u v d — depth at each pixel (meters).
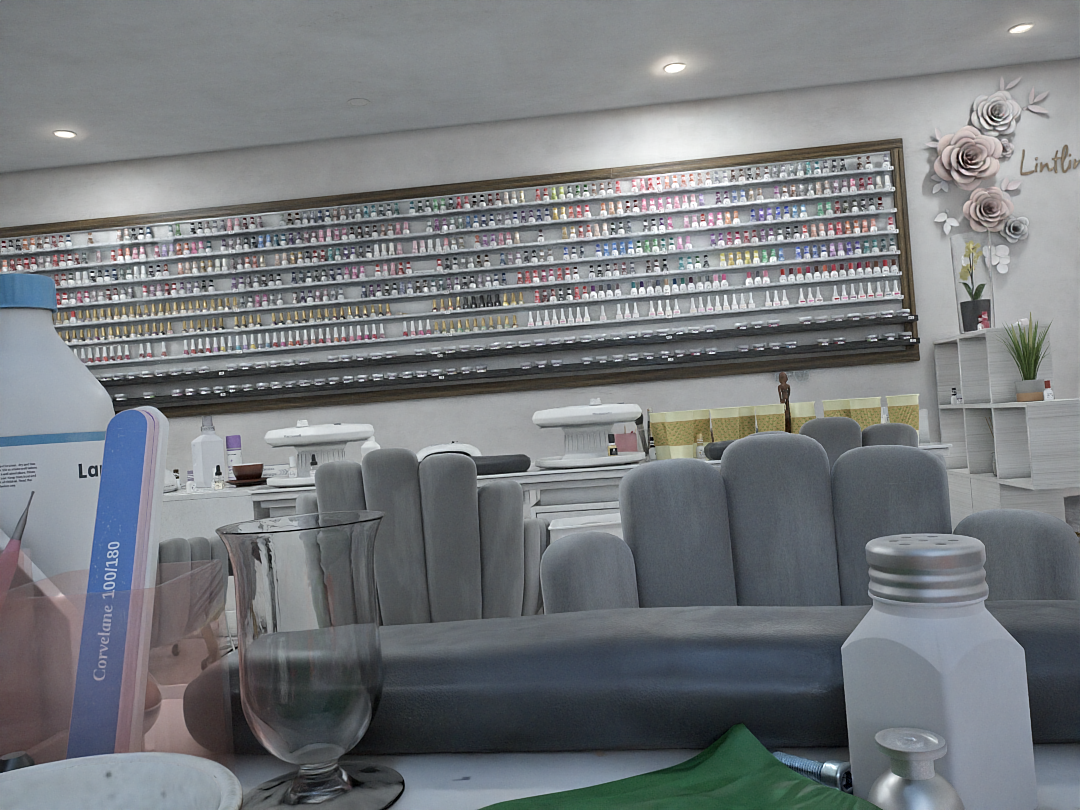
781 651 0.378
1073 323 3.782
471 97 3.722
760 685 0.369
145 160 4.208
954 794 0.275
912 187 3.856
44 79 3.251
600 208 3.982
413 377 3.953
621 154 3.983
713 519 1.058
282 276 4.125
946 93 3.847
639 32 3.208
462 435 4.039
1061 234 3.792
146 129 3.828
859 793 0.322
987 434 3.510
